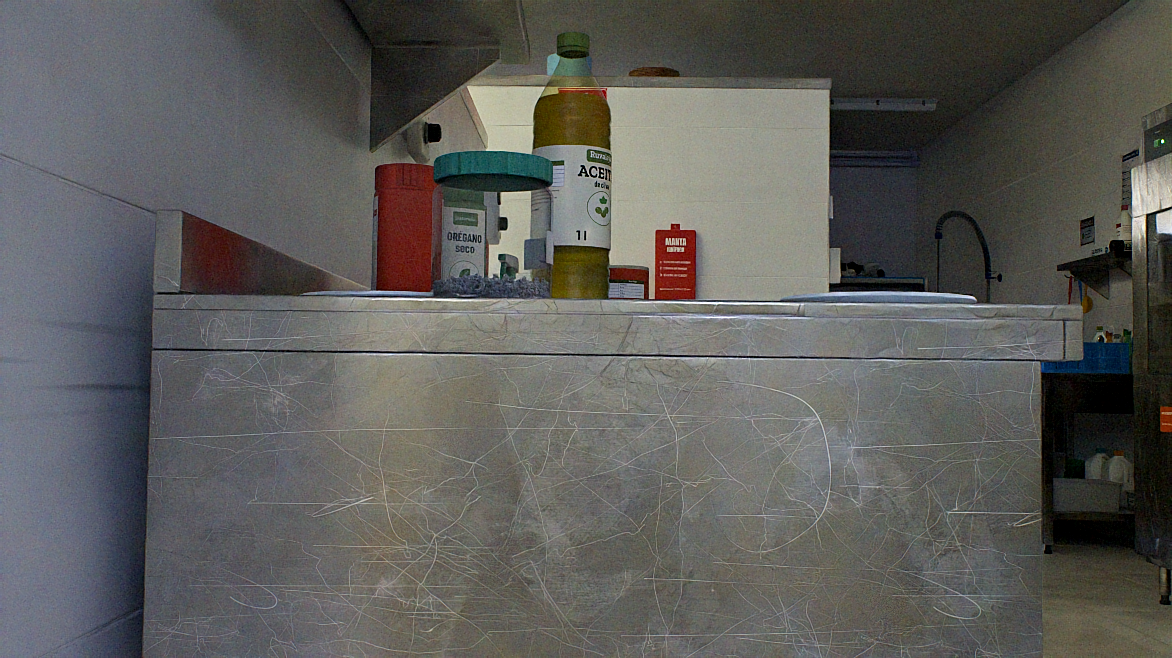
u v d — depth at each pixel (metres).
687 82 5.132
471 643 0.844
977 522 0.846
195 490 0.851
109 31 0.885
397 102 1.857
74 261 0.830
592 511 0.848
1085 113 7.098
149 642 0.846
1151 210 4.479
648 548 0.846
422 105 1.857
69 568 0.828
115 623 0.911
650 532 0.847
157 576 0.848
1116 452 6.252
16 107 0.744
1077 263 6.556
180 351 0.856
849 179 10.798
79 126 0.835
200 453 0.852
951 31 7.139
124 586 0.926
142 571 0.963
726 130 5.129
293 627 0.846
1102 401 6.076
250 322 0.856
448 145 2.940
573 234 1.174
